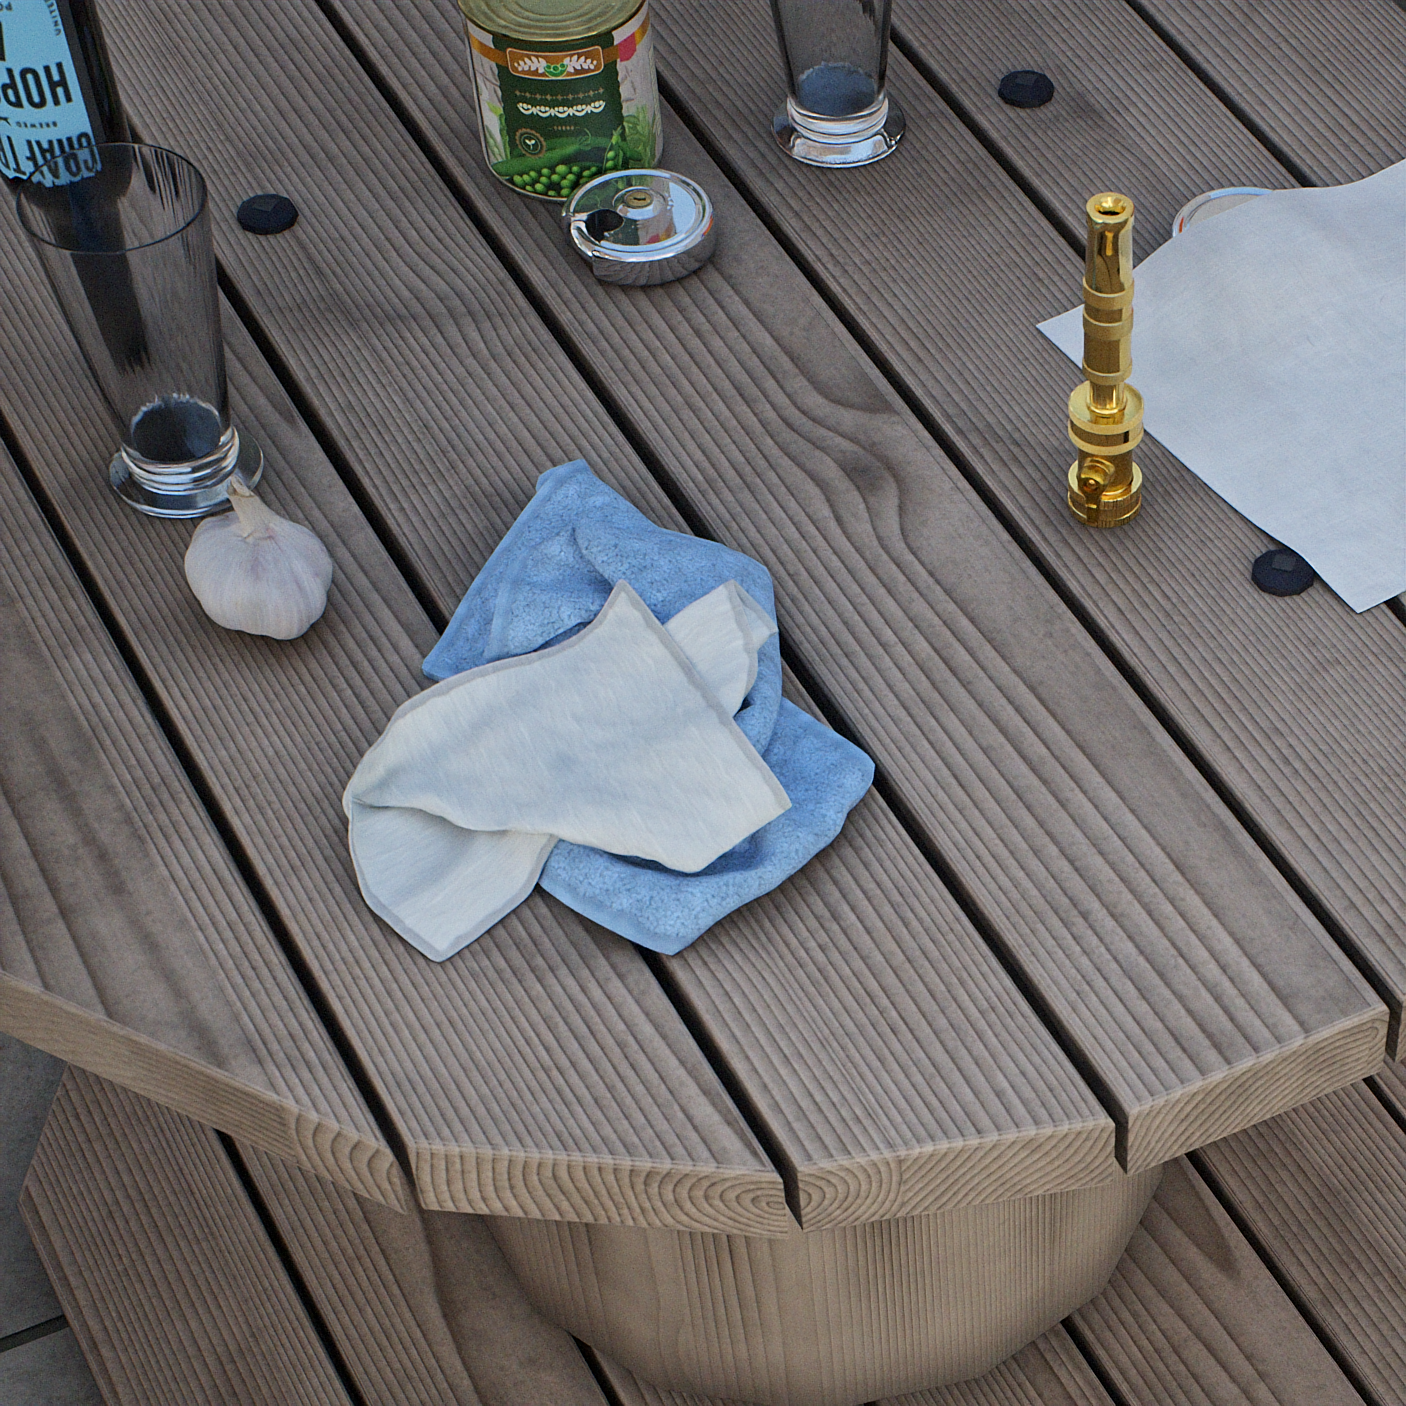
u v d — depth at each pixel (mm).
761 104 1584
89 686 1324
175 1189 1822
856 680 1337
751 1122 1213
